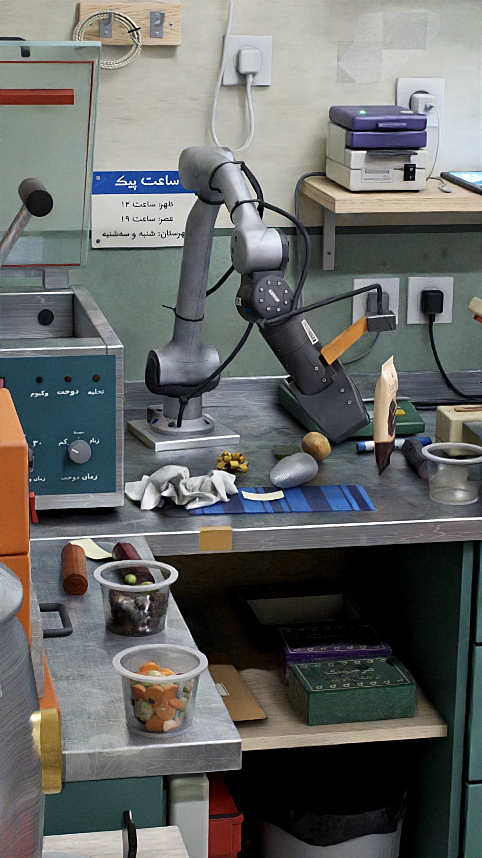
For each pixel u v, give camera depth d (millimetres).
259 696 3020
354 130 3115
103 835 1917
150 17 3172
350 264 3374
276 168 3302
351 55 3276
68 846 1893
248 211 2840
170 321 3335
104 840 1907
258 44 3230
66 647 2268
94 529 2699
